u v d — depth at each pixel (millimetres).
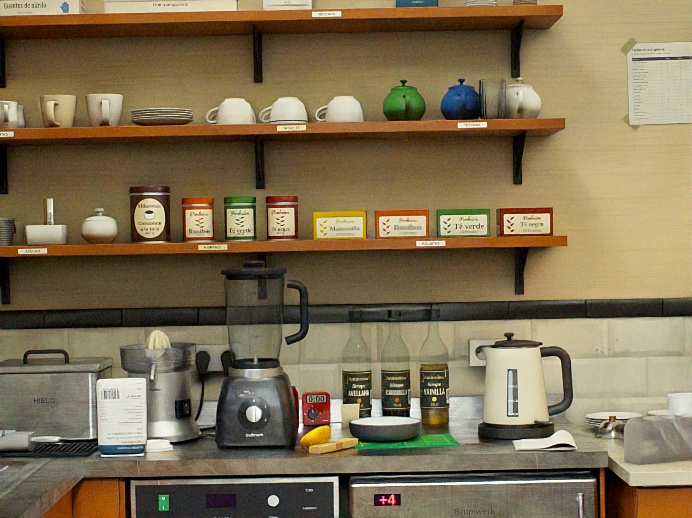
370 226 3772
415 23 3621
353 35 3764
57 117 3605
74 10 3575
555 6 3529
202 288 3773
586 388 3780
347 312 3767
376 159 3769
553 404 3755
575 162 3771
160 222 3605
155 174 3768
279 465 3158
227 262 3772
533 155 3770
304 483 3198
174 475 3157
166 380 3410
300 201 3770
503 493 3185
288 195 3770
